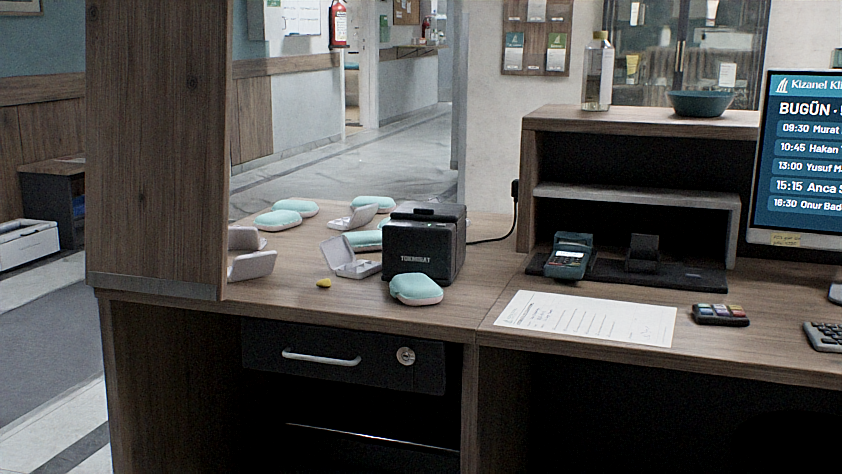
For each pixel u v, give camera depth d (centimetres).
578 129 180.8
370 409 241.2
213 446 211.4
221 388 212.7
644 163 192.0
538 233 202.4
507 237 205.1
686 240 193.3
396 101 1069.1
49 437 258.0
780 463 148.7
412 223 166.8
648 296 162.0
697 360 133.5
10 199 461.8
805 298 162.0
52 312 365.4
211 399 208.4
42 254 443.8
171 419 192.0
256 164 726.0
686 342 138.9
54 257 450.3
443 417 234.7
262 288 164.0
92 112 159.2
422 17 1137.4
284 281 168.6
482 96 501.8
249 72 699.0
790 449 152.3
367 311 151.7
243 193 621.3
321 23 831.2
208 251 154.9
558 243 178.8
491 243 199.3
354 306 154.3
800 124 159.6
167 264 157.7
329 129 872.2
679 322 148.1
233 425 220.5
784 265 184.0
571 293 163.2
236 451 223.3
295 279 169.9
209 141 152.5
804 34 442.9
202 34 150.7
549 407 213.5
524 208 188.6
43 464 242.5
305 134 817.2
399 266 166.4
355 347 151.3
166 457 191.4
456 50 706.4
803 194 162.3
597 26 472.7
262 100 727.0
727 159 186.4
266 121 737.2
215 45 150.1
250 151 714.3
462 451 153.6
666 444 206.5
